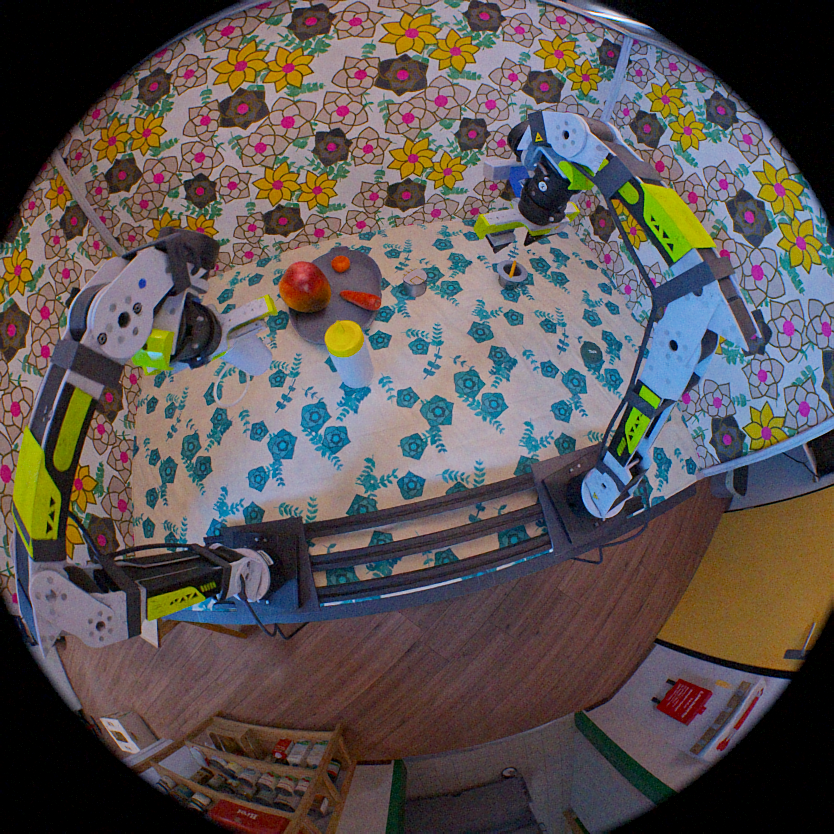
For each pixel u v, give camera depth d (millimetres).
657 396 261
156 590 186
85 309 108
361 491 573
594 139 176
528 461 593
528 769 824
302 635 1148
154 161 352
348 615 493
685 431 613
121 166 296
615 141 188
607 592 1205
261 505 558
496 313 717
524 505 563
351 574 518
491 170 322
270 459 591
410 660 1121
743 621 601
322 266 763
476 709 1016
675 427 617
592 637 1125
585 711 945
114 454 514
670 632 1005
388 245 805
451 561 528
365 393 642
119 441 540
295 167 558
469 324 704
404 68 362
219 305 741
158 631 618
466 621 1188
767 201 182
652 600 1164
